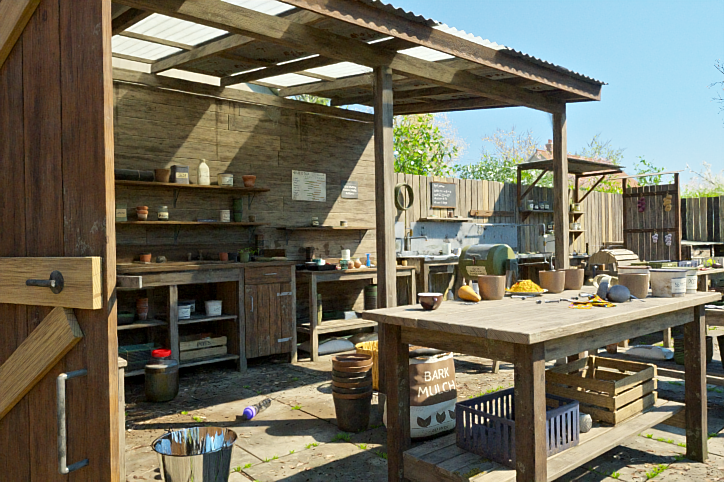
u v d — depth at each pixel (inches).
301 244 219.15
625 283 93.79
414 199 266.00
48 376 45.05
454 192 283.90
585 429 88.46
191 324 189.46
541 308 82.74
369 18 108.52
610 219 395.02
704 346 99.87
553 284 104.95
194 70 188.39
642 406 98.31
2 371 47.14
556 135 174.25
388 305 124.17
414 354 112.04
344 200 233.54
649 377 100.62
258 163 207.10
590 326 69.78
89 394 42.23
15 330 47.56
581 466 98.23
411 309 84.66
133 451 109.03
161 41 149.02
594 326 70.44
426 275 236.35
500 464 76.74
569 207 346.79
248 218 204.13
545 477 65.77
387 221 124.30
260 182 207.53
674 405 102.13
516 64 140.61
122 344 174.73
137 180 173.64
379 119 124.64
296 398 144.66
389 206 124.76
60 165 43.91
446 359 115.80
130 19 117.68
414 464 81.18
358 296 237.81
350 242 235.34
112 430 41.16
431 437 112.16
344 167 233.71
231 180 192.92
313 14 107.61
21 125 46.78
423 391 111.43
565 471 75.01
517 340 62.12
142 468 100.77
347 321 203.75
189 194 189.57
